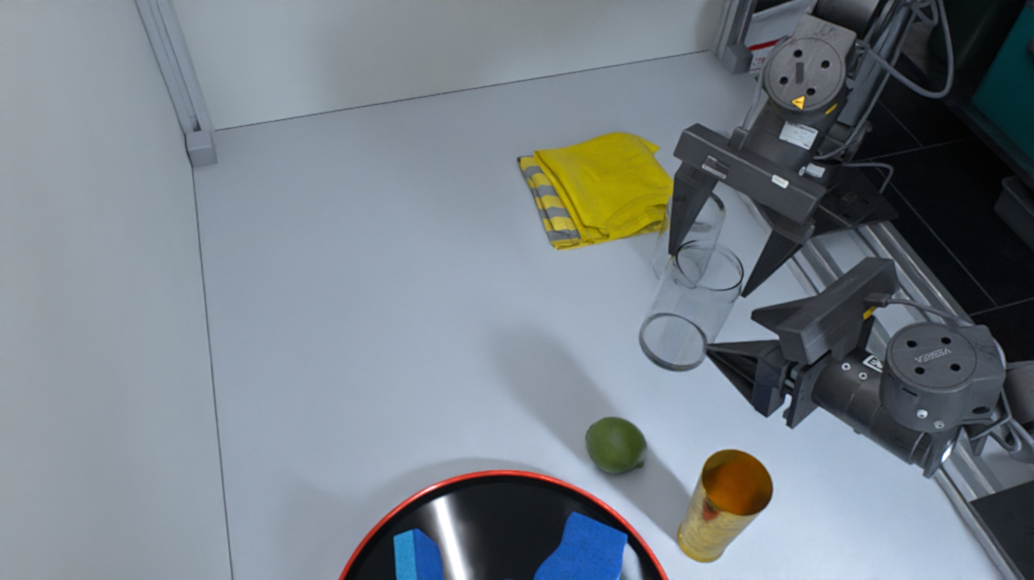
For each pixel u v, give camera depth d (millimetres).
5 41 494
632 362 998
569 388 969
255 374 962
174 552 617
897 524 877
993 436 600
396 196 1165
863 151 2425
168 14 1034
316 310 1027
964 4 2262
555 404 954
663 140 1271
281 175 1182
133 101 855
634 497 883
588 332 1024
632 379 982
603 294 1065
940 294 1038
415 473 890
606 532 819
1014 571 832
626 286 1076
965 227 2236
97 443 497
